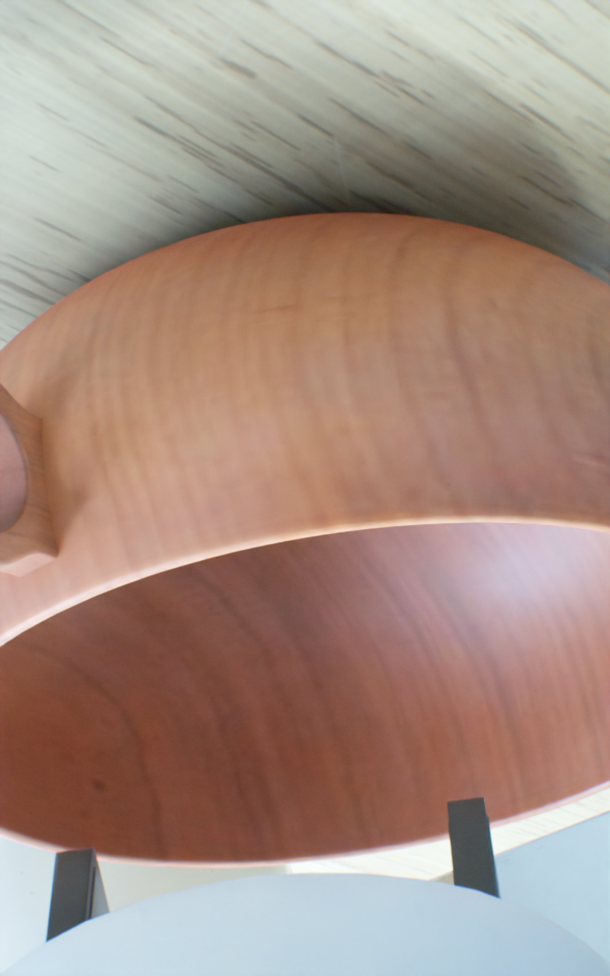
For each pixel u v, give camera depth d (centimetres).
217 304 32.2
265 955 24.3
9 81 32.1
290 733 41.6
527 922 25.5
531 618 41.1
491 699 41.3
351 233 33.3
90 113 32.9
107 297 33.4
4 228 34.9
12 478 31.8
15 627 31.9
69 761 39.7
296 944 24.4
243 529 30.7
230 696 41.6
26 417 32.1
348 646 41.9
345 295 32.1
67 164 33.8
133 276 33.6
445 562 41.5
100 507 31.4
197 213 35.2
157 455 31.2
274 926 24.7
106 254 35.8
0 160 33.5
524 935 25.2
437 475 30.9
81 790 39.6
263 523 30.7
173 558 30.9
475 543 41.2
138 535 31.1
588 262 37.7
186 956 24.5
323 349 31.5
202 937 24.7
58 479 31.8
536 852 144.9
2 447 31.9
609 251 37.5
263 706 41.7
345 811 41.1
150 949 24.8
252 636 41.7
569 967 25.1
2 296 36.3
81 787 39.7
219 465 31.0
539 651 41.0
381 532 41.4
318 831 40.9
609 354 32.8
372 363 31.4
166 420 31.4
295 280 32.3
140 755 40.6
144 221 35.2
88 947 25.3
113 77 32.3
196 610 41.4
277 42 32.1
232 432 31.1
